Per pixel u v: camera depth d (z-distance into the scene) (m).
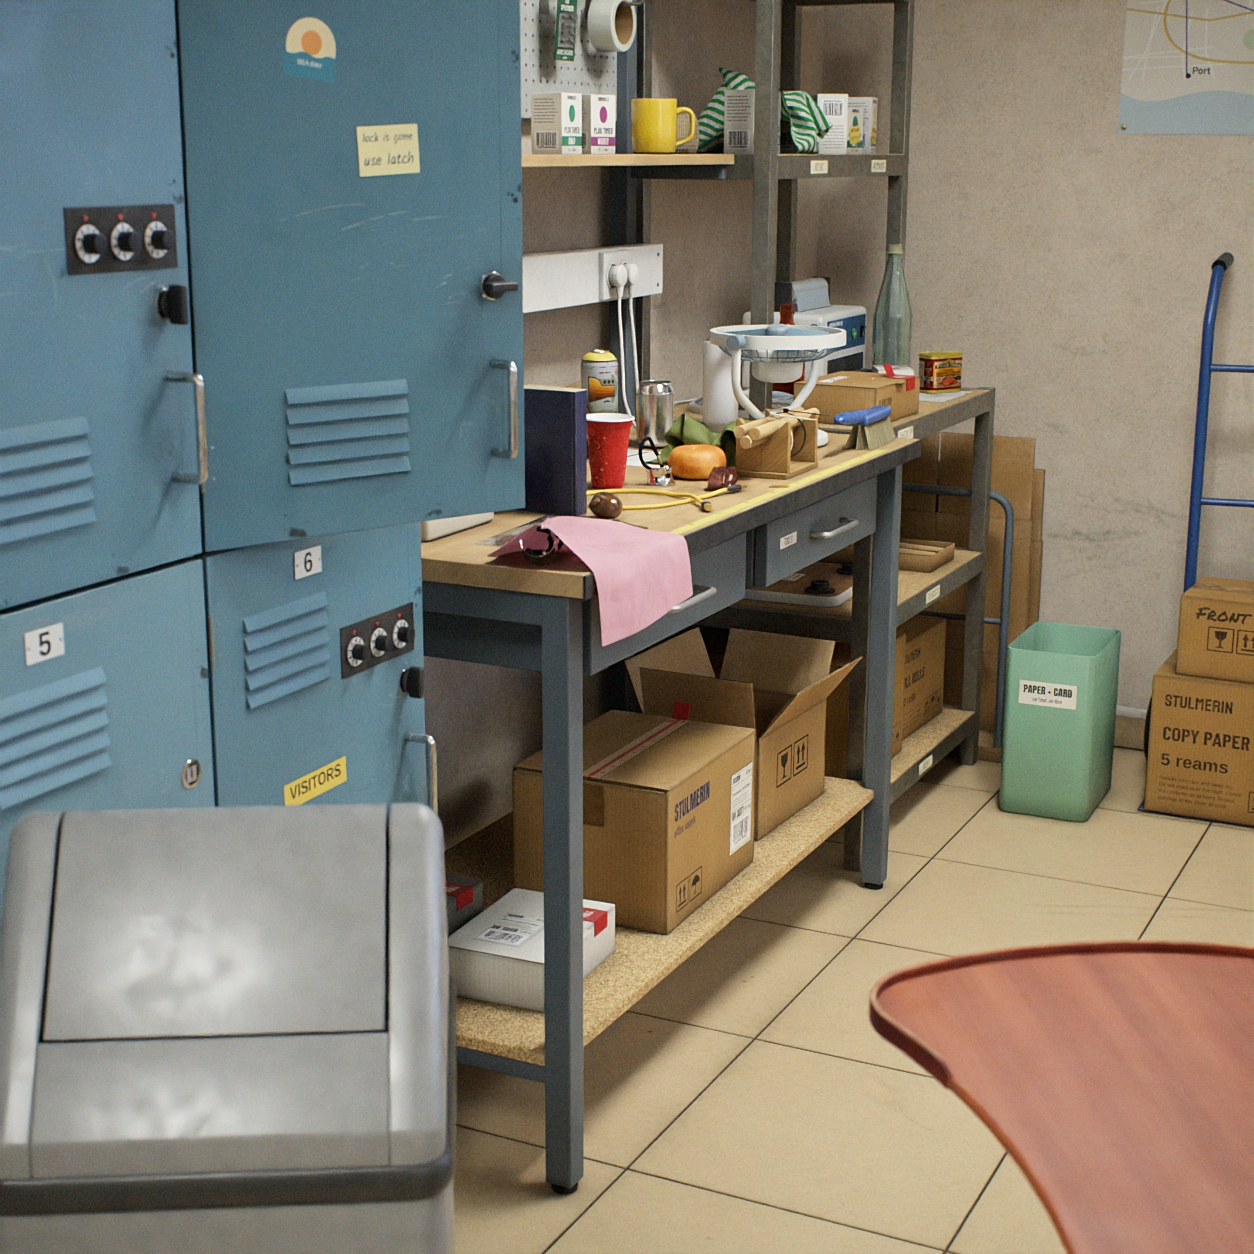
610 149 3.255
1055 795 4.107
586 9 3.468
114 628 1.890
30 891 1.531
